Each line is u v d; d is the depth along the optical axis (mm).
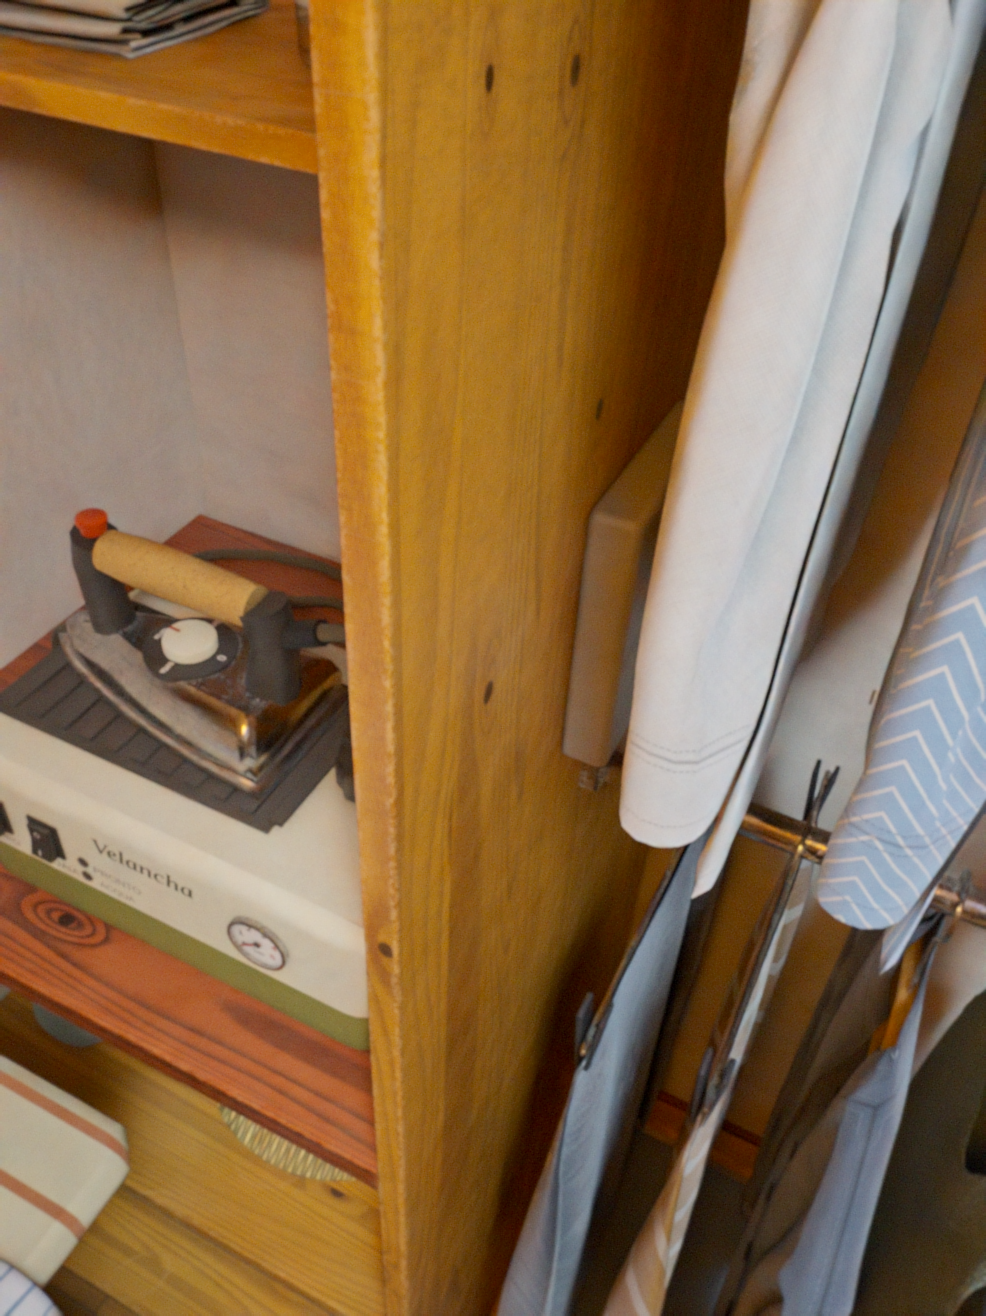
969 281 786
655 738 436
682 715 421
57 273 983
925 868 429
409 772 473
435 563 423
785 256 292
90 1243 1412
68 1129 730
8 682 1061
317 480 1197
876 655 1005
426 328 353
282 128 578
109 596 782
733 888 1279
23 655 1090
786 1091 1263
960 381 829
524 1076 1013
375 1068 630
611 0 400
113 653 790
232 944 760
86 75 637
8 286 939
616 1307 866
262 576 1202
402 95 296
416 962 576
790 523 382
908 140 296
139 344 1108
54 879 835
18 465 1015
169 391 1173
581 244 453
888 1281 930
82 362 1046
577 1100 803
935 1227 823
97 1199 705
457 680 490
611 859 1059
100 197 999
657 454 635
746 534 360
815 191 278
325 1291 1035
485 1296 1275
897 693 370
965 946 1167
